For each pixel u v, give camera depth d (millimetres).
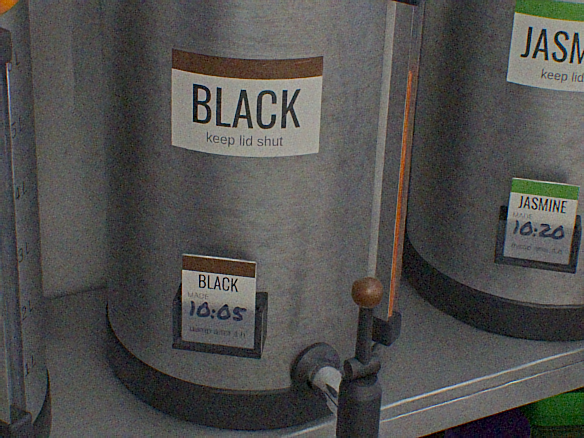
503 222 979
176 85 817
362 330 826
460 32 970
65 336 1009
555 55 931
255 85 805
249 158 827
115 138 880
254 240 852
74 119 1015
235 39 793
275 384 902
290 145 826
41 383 870
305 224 855
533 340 1031
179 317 868
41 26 972
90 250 1070
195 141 828
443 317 1055
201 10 790
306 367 893
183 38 802
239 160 827
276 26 790
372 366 838
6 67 713
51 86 995
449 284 1045
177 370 908
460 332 1037
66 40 985
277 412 911
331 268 881
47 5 967
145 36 818
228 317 857
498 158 979
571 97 943
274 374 899
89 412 927
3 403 796
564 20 919
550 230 970
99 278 1085
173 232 863
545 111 951
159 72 821
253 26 789
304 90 812
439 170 1026
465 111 986
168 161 843
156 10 805
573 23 919
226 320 858
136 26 822
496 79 957
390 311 921
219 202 842
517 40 937
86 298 1058
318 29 798
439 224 1040
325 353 897
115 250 921
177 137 832
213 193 840
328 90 820
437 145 1022
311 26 796
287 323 884
